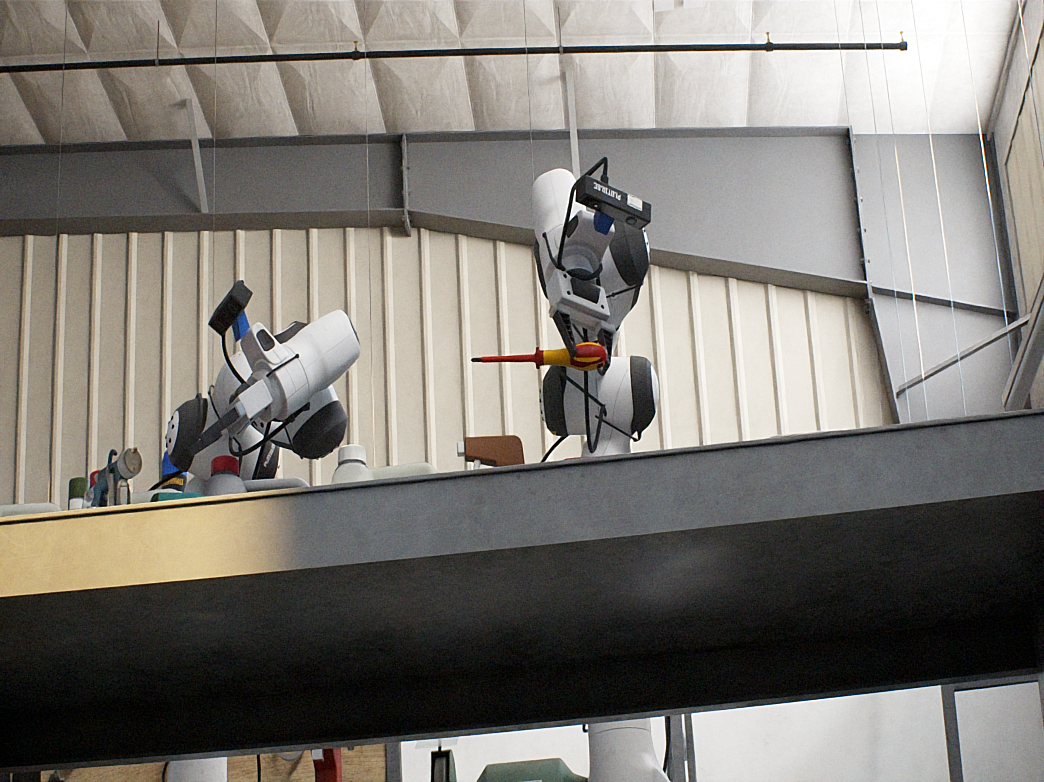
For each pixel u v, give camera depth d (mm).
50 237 15074
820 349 14279
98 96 14417
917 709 11283
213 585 2238
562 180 2969
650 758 3122
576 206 2942
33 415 14613
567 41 13665
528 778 4365
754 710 11362
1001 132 14112
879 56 13695
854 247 14343
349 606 2600
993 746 11176
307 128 14778
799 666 2888
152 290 14857
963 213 14360
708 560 2543
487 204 14685
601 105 14394
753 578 2622
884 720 11279
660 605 2693
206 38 13719
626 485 2209
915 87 14029
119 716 2945
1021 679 7855
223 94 14372
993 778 11118
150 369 14653
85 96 14419
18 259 15037
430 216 14604
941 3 13092
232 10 13409
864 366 14211
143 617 2585
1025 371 7647
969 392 13921
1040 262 13026
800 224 14434
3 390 14698
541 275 2999
